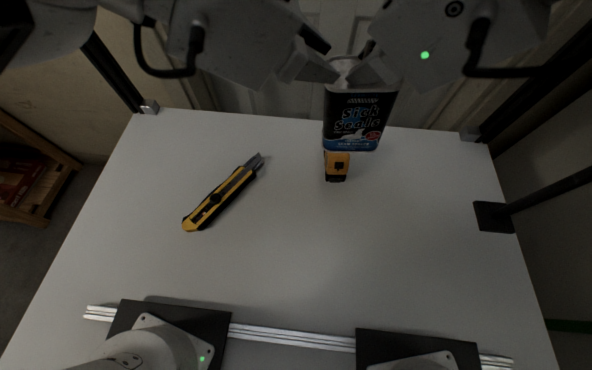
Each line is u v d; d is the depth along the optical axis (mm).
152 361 285
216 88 902
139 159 538
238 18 139
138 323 366
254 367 367
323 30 671
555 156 620
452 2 121
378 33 152
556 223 602
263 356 373
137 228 465
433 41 141
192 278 424
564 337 560
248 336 368
